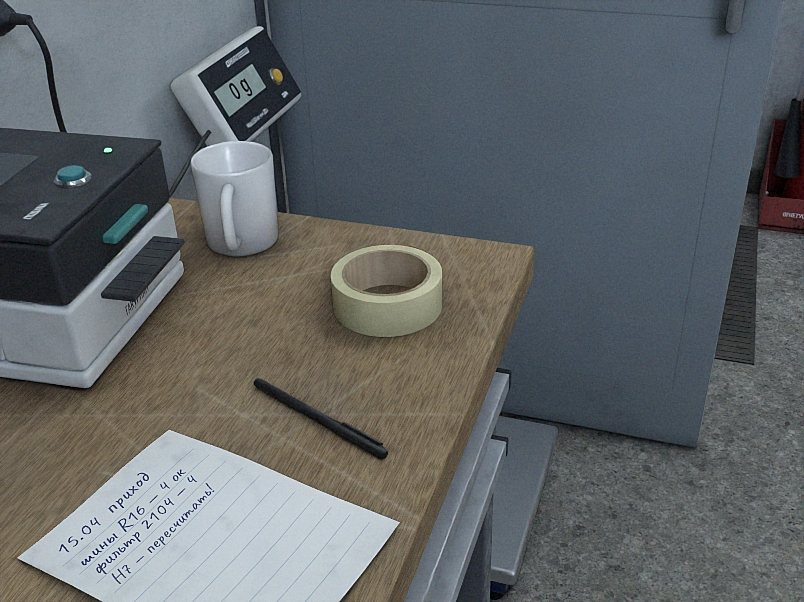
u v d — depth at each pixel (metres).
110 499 0.672
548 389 2.039
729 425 2.077
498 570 1.630
